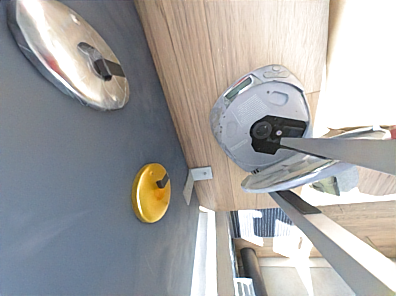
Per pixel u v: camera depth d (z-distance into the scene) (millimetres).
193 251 177
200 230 249
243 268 1357
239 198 254
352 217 1090
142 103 112
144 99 117
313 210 77
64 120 52
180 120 190
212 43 144
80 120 58
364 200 226
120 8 104
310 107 165
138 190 82
